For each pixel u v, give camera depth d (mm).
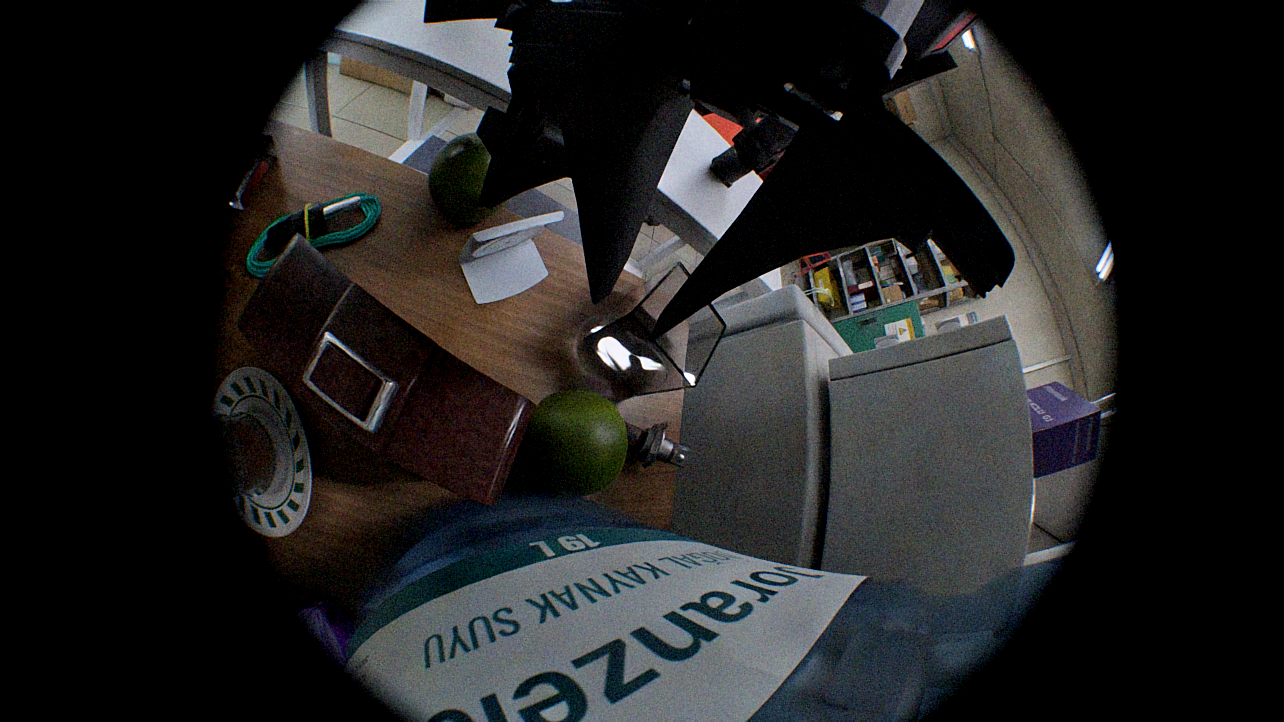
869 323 2208
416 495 129
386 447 62
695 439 429
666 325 90
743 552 295
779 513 284
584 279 261
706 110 2630
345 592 59
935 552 153
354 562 76
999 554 91
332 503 81
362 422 54
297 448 68
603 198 68
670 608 50
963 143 1600
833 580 59
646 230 1428
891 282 2349
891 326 2028
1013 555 76
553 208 721
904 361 260
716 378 438
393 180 144
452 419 82
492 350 192
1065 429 77
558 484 158
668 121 72
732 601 52
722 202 446
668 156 86
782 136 306
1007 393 147
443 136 754
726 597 54
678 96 67
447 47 150
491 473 86
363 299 63
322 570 53
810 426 301
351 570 71
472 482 81
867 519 231
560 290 242
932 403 219
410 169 154
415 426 72
